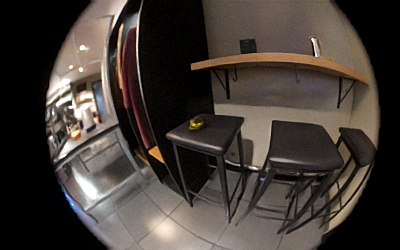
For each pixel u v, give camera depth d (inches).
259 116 30.37
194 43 24.56
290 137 11.32
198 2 21.29
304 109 22.23
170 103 21.01
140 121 23.25
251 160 37.36
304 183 24.82
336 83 13.40
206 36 28.69
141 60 13.70
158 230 15.92
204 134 15.48
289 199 21.93
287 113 25.48
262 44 22.17
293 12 12.24
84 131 21.07
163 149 20.06
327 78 15.09
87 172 26.54
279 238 9.96
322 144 8.30
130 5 12.17
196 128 16.44
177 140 15.85
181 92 23.42
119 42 16.27
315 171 6.85
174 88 21.47
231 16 22.08
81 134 17.99
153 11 11.52
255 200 12.72
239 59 16.87
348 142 6.02
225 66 22.17
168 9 14.19
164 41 16.69
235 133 15.73
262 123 30.59
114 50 32.72
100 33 25.52
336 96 14.53
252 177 36.36
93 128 21.54
